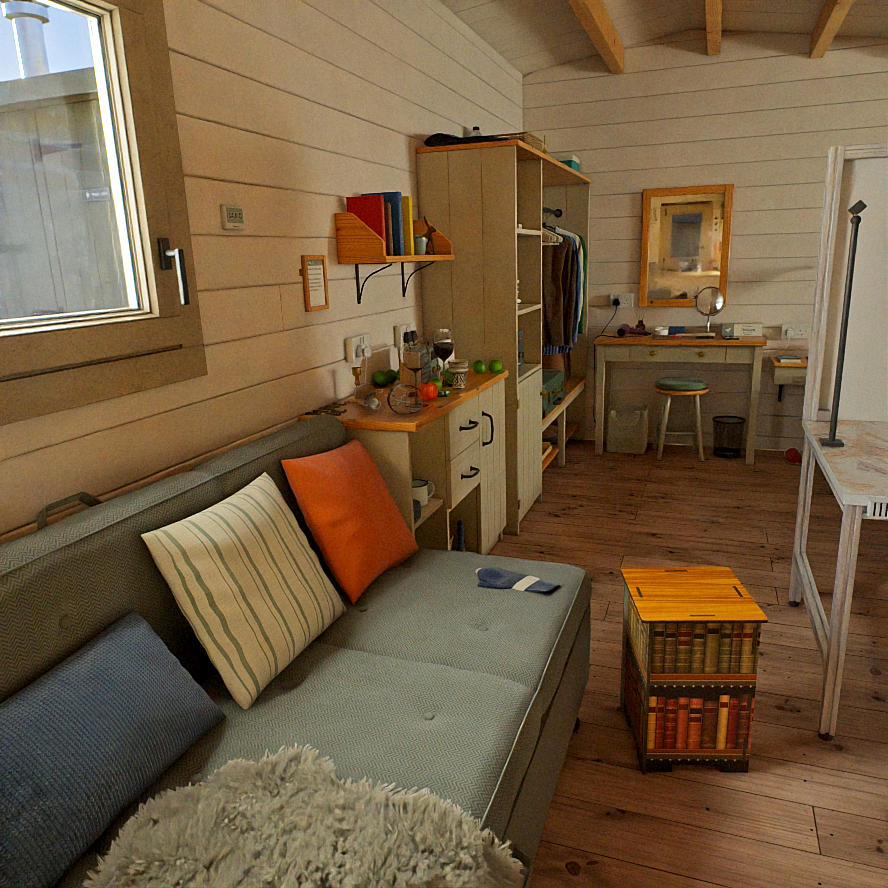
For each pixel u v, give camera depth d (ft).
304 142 7.403
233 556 4.753
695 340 13.942
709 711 5.764
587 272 15.578
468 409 8.799
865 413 7.936
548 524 11.454
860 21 12.146
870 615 8.325
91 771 3.503
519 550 10.483
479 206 9.943
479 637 5.319
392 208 8.447
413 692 4.679
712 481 13.307
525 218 11.310
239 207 6.379
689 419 15.687
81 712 3.644
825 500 12.125
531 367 11.469
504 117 14.030
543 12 11.718
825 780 5.779
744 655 5.619
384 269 9.365
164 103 5.445
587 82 14.682
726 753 5.857
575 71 14.707
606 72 14.514
